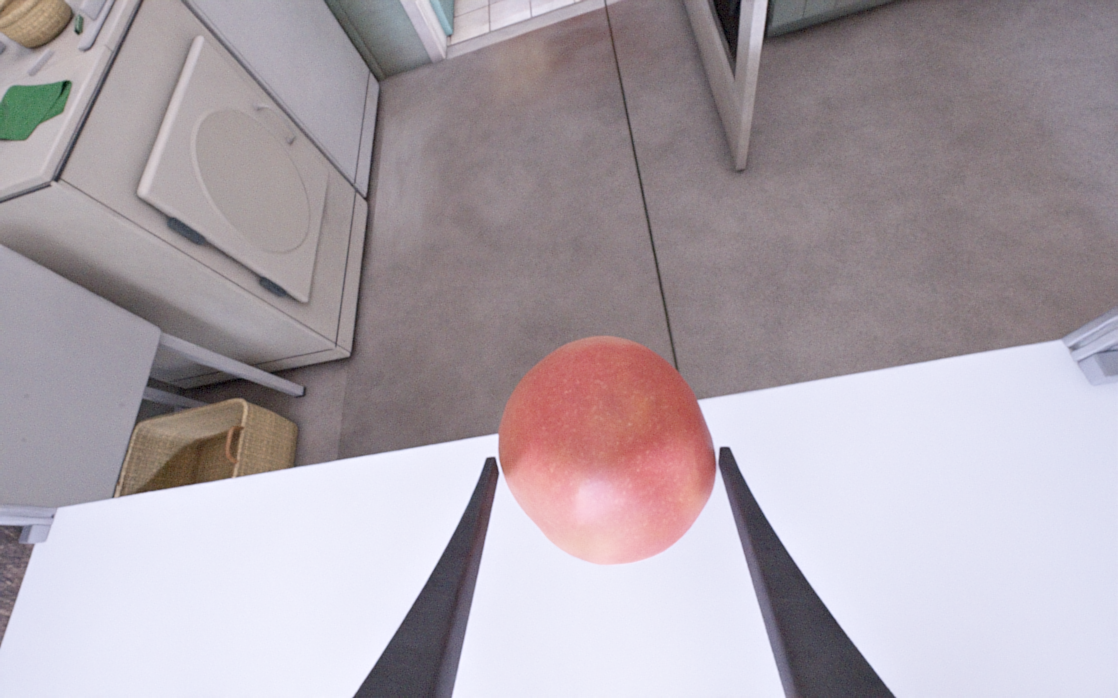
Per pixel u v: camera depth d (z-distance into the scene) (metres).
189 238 1.129
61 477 0.962
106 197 0.973
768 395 0.414
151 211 1.059
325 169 1.650
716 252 1.464
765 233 1.444
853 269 1.329
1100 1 1.442
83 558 0.547
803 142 1.531
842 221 1.392
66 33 1.108
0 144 0.966
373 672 0.111
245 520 0.508
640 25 1.955
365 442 1.540
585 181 1.713
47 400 0.959
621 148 1.728
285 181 1.445
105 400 1.063
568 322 1.509
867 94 1.536
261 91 1.460
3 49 1.174
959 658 0.317
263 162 1.370
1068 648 0.305
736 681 0.344
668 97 1.762
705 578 0.374
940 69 1.499
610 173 1.697
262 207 1.336
